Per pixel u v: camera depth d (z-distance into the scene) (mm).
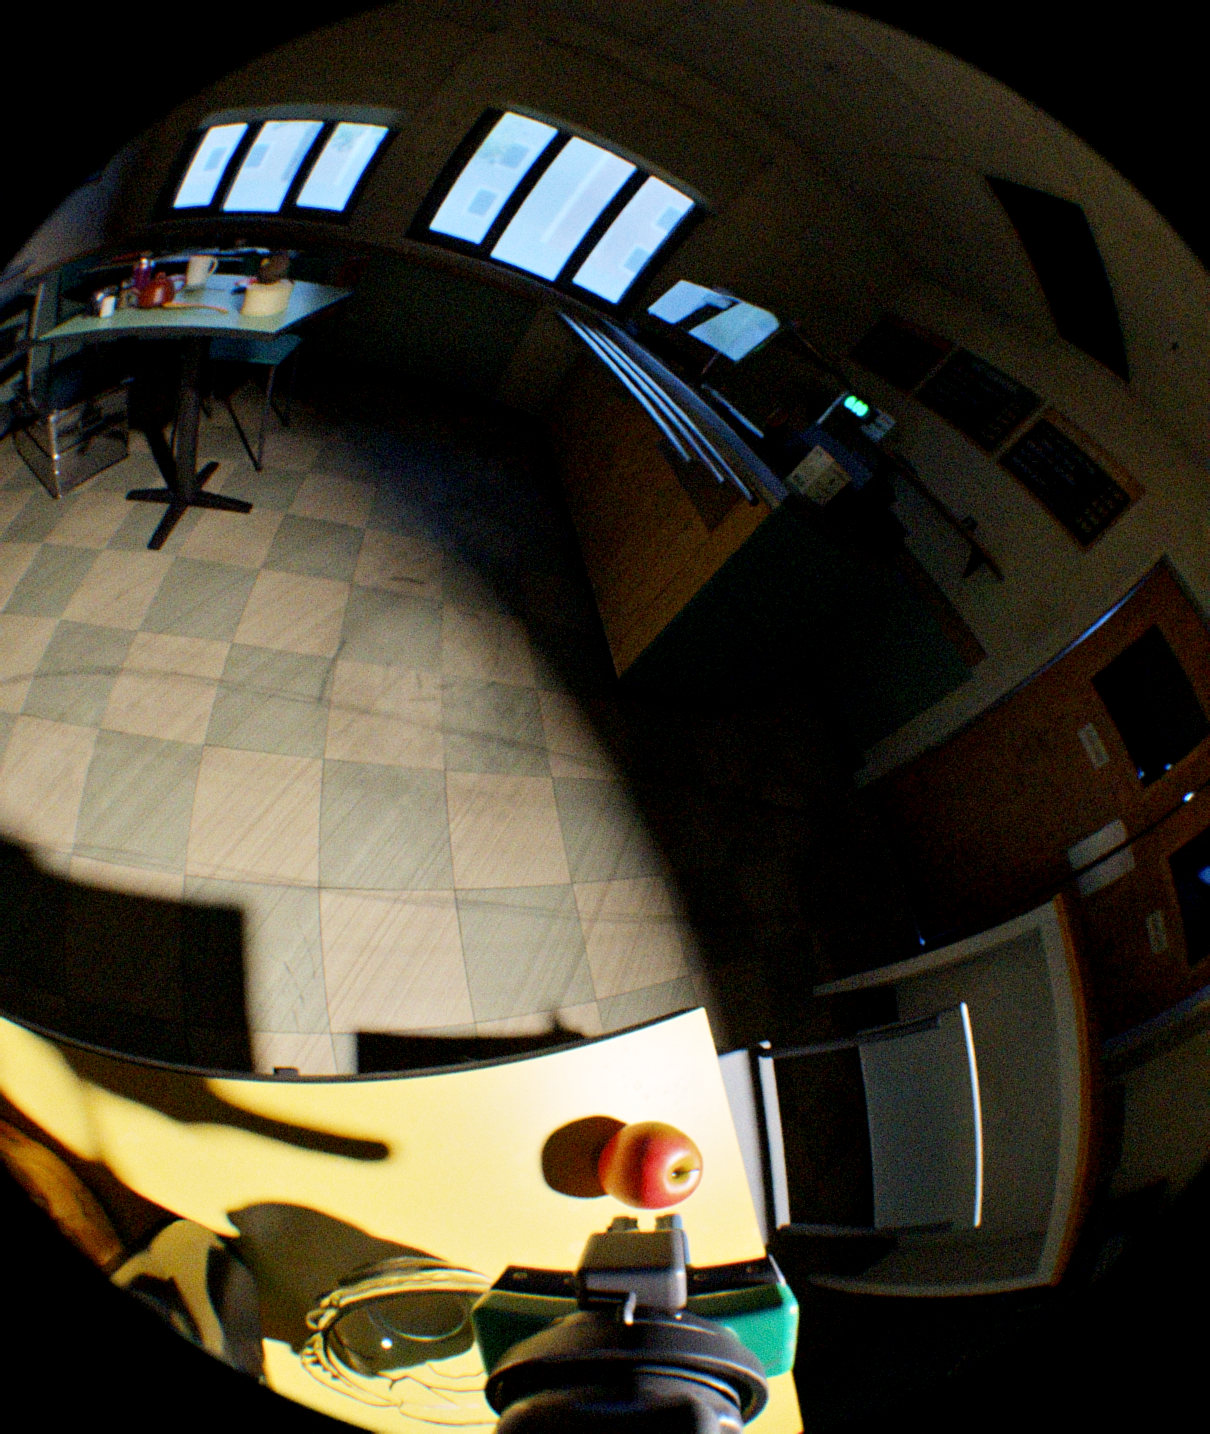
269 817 803
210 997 536
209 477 1095
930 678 1974
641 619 1397
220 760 790
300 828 834
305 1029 616
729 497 1073
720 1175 217
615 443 1680
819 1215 762
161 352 1207
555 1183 177
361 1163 137
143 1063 100
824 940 1491
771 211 1444
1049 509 1362
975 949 891
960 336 1586
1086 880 1185
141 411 1004
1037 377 1239
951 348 1652
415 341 1939
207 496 1026
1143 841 963
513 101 694
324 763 941
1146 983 731
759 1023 1147
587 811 1278
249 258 716
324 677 1050
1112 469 1001
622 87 663
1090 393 982
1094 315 570
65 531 657
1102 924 1052
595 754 1413
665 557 1328
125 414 755
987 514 1680
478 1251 126
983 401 1567
